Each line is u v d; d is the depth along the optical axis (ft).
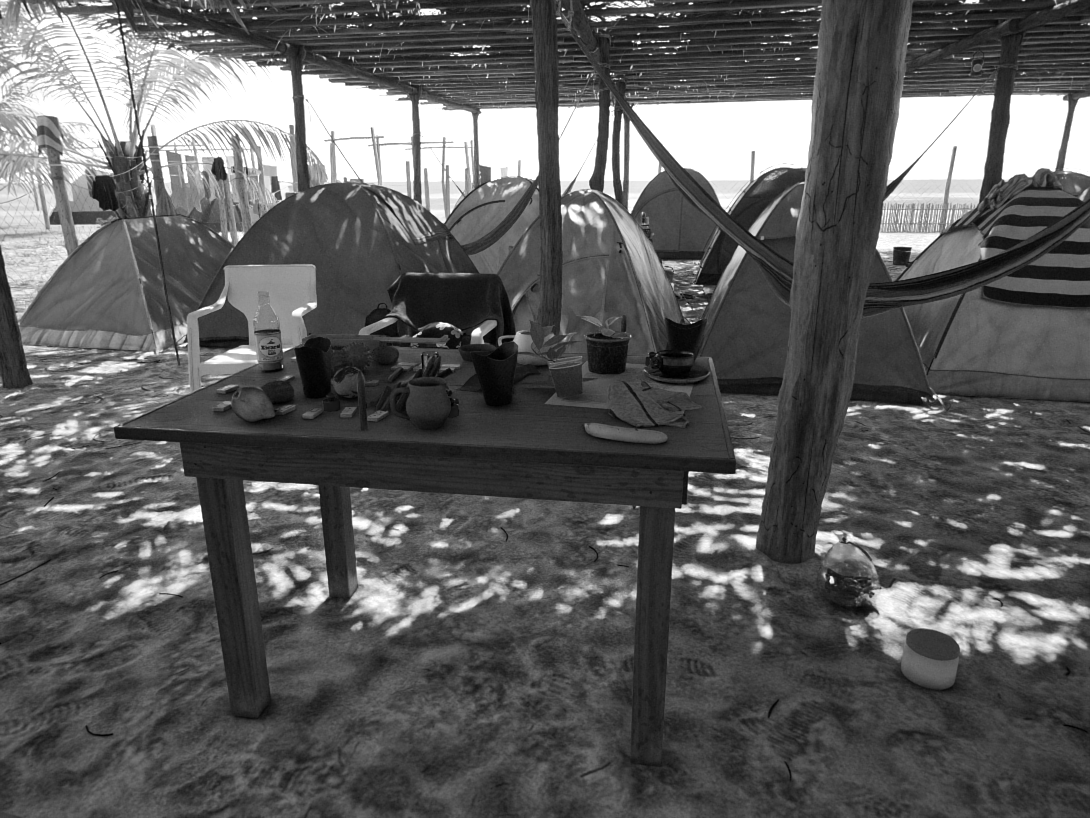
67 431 12.550
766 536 8.105
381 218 18.420
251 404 4.840
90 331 18.950
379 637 6.853
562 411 5.160
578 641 6.782
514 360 5.241
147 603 7.457
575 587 7.682
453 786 5.174
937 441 11.916
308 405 5.319
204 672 6.375
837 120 6.731
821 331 7.198
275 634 6.905
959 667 6.416
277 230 18.949
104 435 12.360
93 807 5.014
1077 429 12.496
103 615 7.235
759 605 7.342
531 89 37.895
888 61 6.444
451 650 6.665
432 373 5.421
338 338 6.891
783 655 6.570
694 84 36.566
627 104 12.595
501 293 11.169
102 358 17.730
